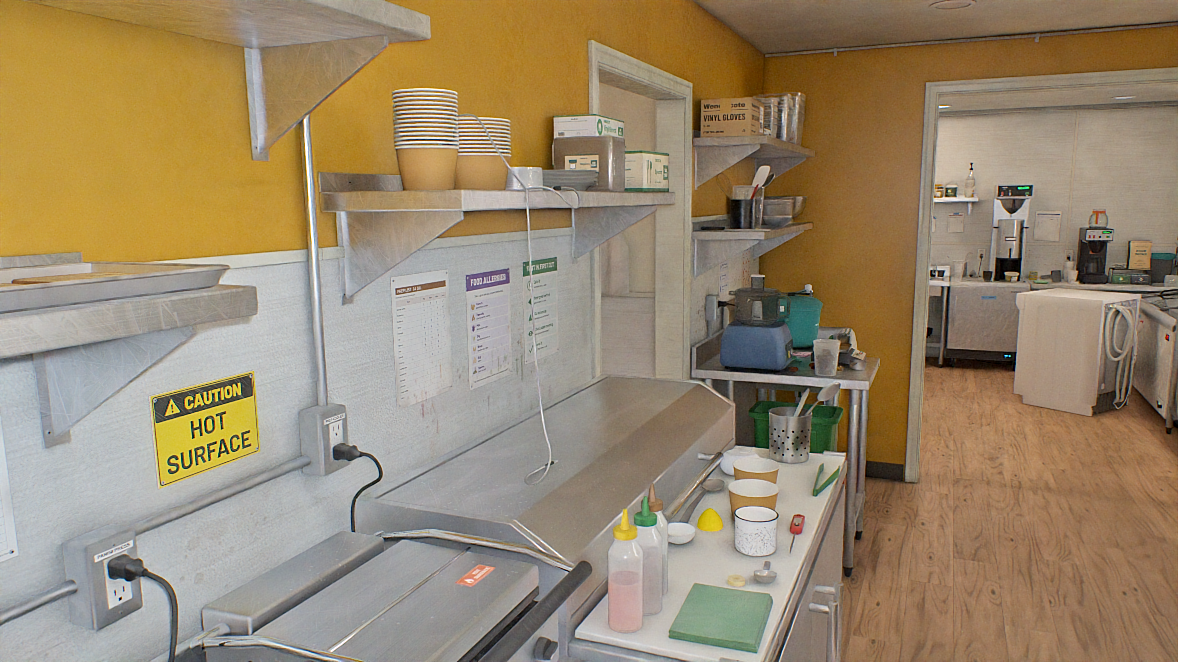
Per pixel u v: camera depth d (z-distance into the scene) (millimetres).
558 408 2232
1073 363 6360
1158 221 7747
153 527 1201
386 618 1151
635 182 2273
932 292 8096
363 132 1613
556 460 1765
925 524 4263
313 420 1478
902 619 3308
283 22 1153
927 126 4563
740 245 3678
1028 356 6638
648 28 3045
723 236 3645
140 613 1215
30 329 746
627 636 1418
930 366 8215
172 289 910
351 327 1612
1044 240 8133
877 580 3647
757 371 3693
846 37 4382
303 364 1496
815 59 4747
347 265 1578
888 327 4819
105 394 1028
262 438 1415
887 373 4861
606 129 2348
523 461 1782
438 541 1501
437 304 1878
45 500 1076
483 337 2073
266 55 1334
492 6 2029
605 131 2342
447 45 1860
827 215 4854
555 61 2361
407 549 1376
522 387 2284
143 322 851
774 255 5008
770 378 3631
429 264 1842
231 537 1365
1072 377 6377
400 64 1708
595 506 1625
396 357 1748
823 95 4760
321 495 1559
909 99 4590
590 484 1688
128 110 1153
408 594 1218
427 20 1273
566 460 1785
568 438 1950
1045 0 3600
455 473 1708
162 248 1215
